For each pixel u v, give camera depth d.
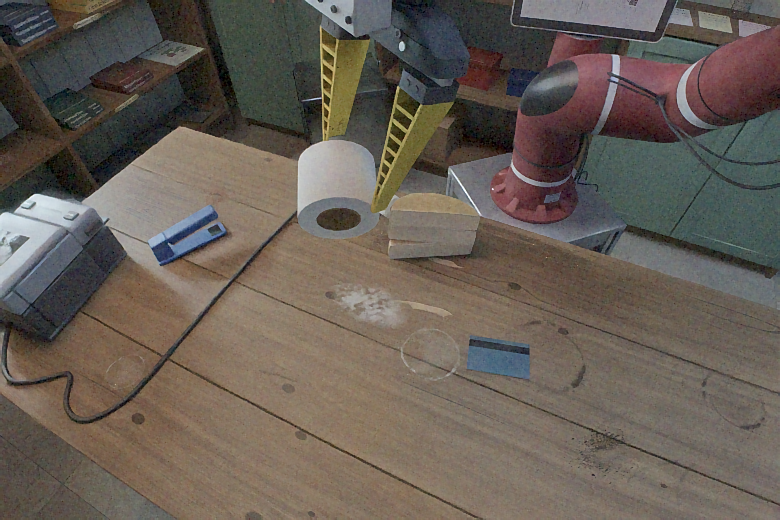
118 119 2.208
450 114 2.100
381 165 0.331
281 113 2.379
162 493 0.505
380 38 0.277
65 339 0.642
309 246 0.750
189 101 2.548
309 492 0.504
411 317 0.655
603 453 0.523
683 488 0.493
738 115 0.536
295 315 0.661
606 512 0.481
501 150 2.235
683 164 1.614
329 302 0.675
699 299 0.661
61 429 0.554
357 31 0.227
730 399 0.559
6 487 1.338
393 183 0.343
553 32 1.771
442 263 0.717
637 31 0.706
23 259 0.577
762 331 0.622
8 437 1.443
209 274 0.716
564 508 0.486
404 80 0.279
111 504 1.309
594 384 0.580
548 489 0.499
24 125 1.752
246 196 0.836
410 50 0.261
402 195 0.827
